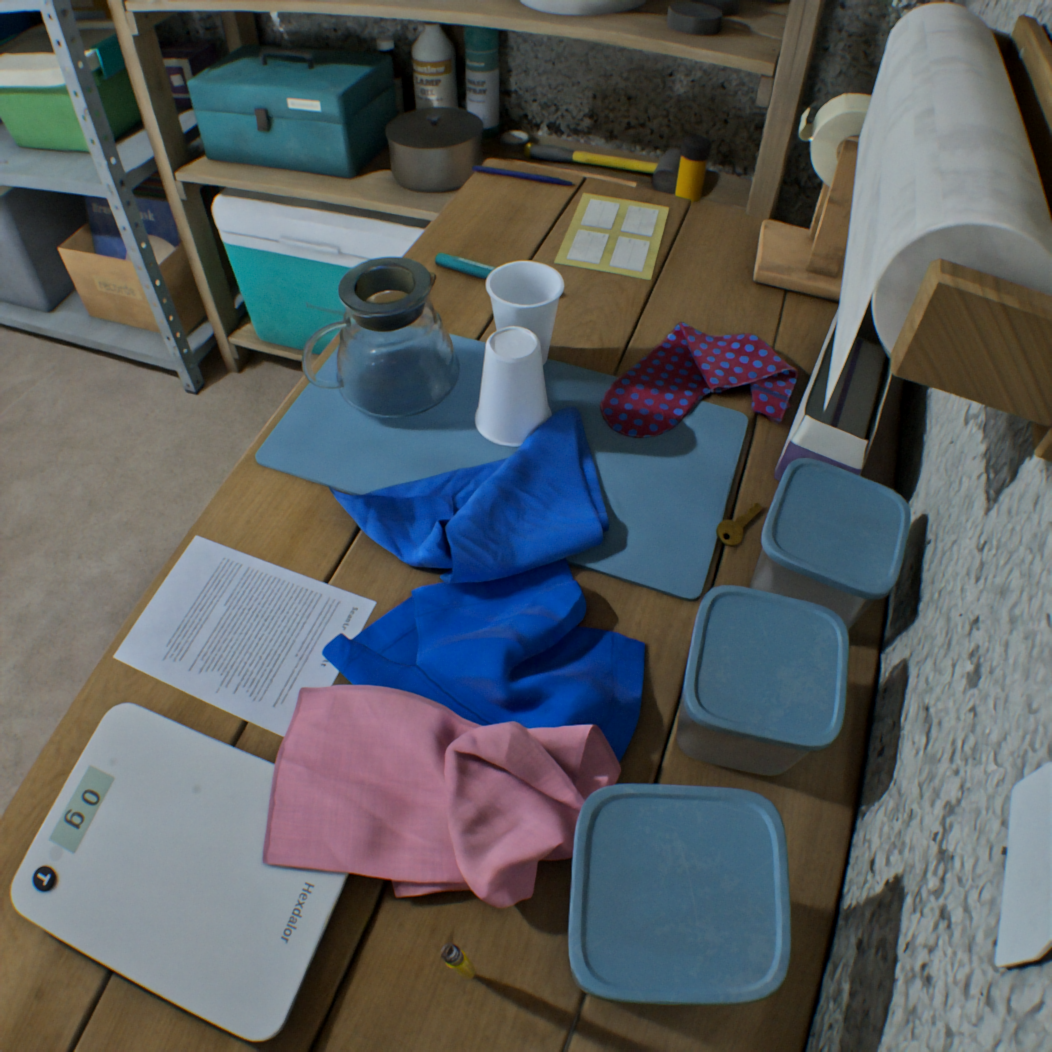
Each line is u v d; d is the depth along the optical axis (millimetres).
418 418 707
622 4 989
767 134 980
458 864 460
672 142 1421
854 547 537
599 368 757
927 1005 299
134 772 492
